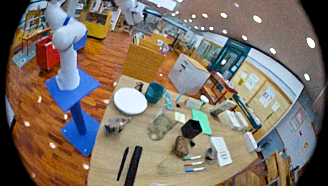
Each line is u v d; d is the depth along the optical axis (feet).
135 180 0.886
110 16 8.545
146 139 1.473
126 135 1.363
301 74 2.603
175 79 8.862
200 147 1.787
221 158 1.638
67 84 1.351
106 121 1.360
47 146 1.245
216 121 2.840
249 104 9.606
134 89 2.102
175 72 8.964
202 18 14.976
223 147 1.940
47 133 1.547
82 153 2.105
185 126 1.872
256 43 8.350
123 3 1.040
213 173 1.341
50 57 2.736
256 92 8.878
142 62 5.195
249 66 10.507
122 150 1.149
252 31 6.748
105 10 7.809
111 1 0.957
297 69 3.039
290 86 4.396
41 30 2.467
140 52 4.844
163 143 1.549
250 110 5.552
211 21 13.623
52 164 0.971
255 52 9.539
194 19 19.092
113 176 0.800
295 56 2.550
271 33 4.043
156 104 2.241
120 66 7.300
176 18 28.674
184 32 31.720
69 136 2.185
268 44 5.883
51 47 2.533
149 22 28.756
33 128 1.044
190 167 1.342
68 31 0.803
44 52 2.172
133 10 1.225
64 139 1.986
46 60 2.471
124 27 21.514
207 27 19.543
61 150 1.625
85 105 3.550
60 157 1.419
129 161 1.071
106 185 0.655
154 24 29.388
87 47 7.103
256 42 8.122
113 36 12.635
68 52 1.036
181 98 2.930
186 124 1.866
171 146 1.563
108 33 12.962
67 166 1.393
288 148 3.109
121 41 12.169
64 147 1.790
